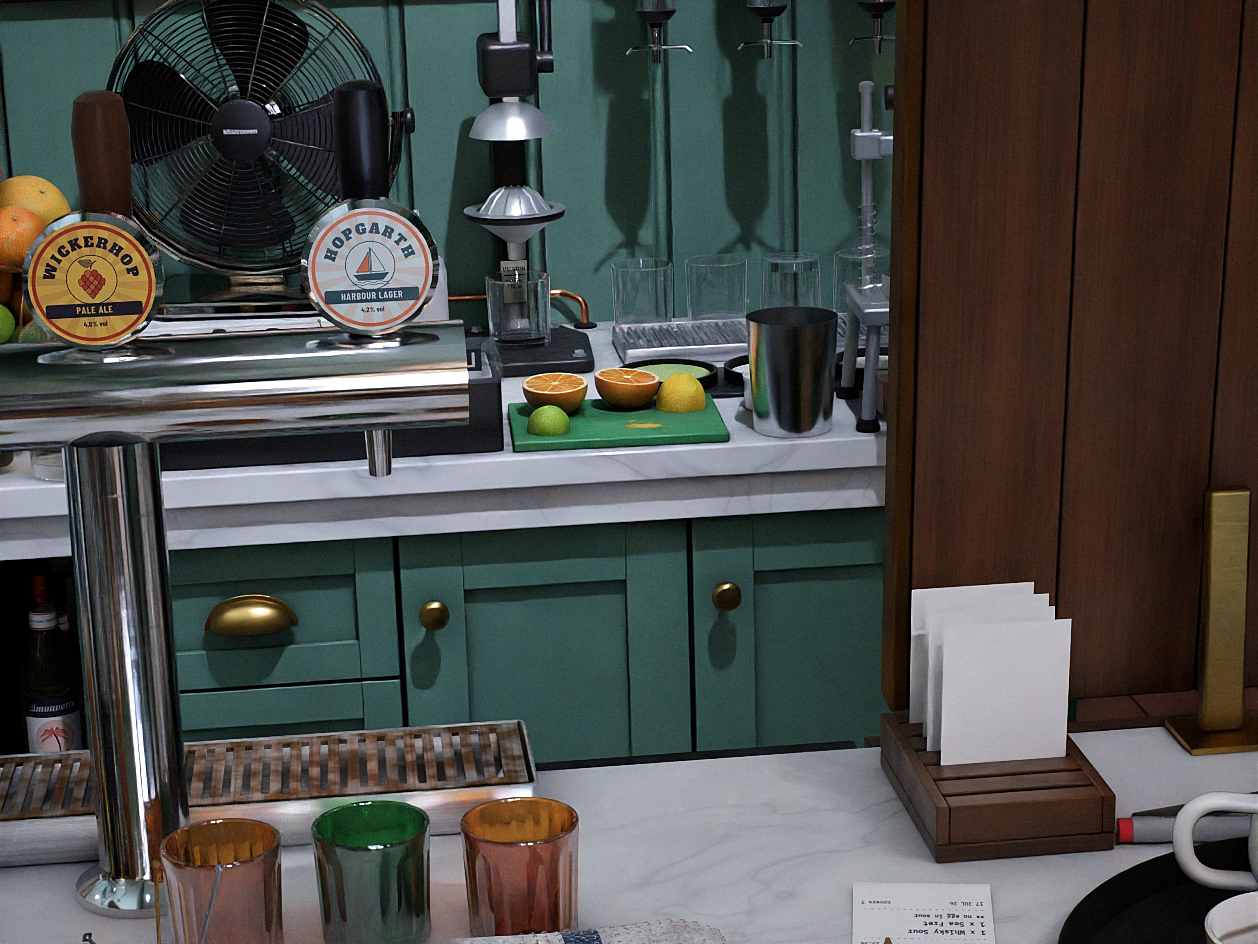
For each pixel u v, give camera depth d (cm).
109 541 140.0
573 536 283.5
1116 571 167.2
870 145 281.8
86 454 138.8
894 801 157.6
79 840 151.8
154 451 140.7
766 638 290.2
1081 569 166.9
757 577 288.1
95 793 145.5
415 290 138.7
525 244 320.2
